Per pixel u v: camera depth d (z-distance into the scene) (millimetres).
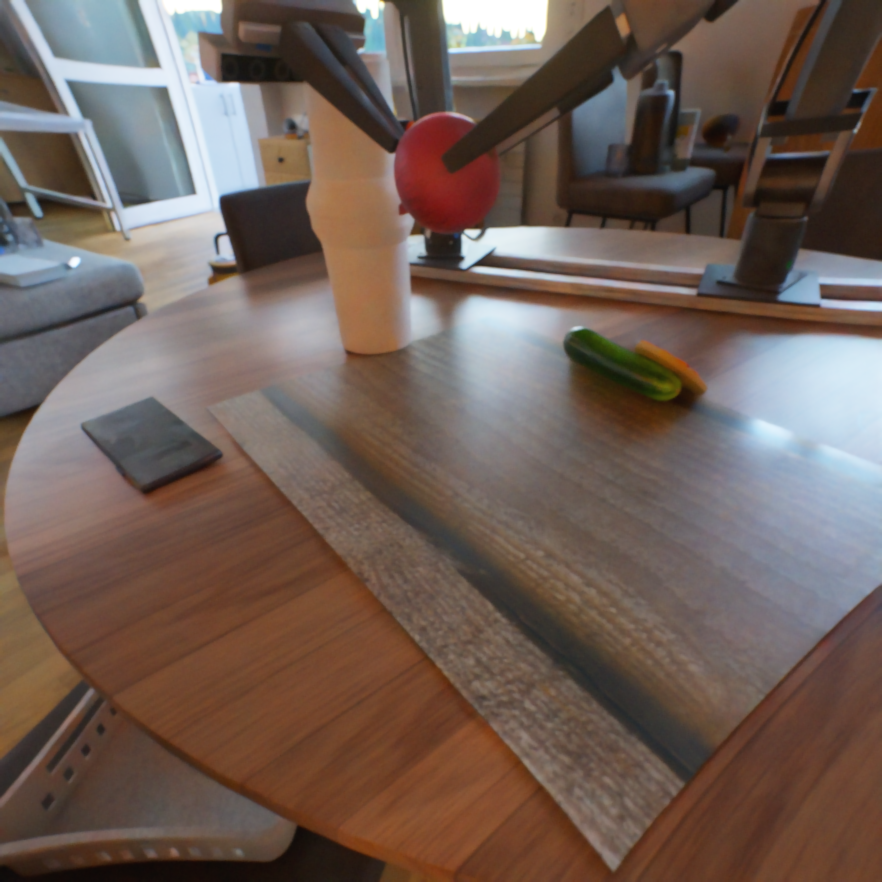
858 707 323
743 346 702
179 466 504
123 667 350
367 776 293
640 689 326
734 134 2433
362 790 288
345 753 303
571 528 437
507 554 415
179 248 4054
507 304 847
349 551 422
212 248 4039
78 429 581
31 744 636
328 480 495
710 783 289
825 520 439
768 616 366
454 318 807
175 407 614
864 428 546
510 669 338
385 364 684
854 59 651
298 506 467
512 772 293
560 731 307
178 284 3390
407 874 920
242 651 356
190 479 506
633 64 368
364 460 518
